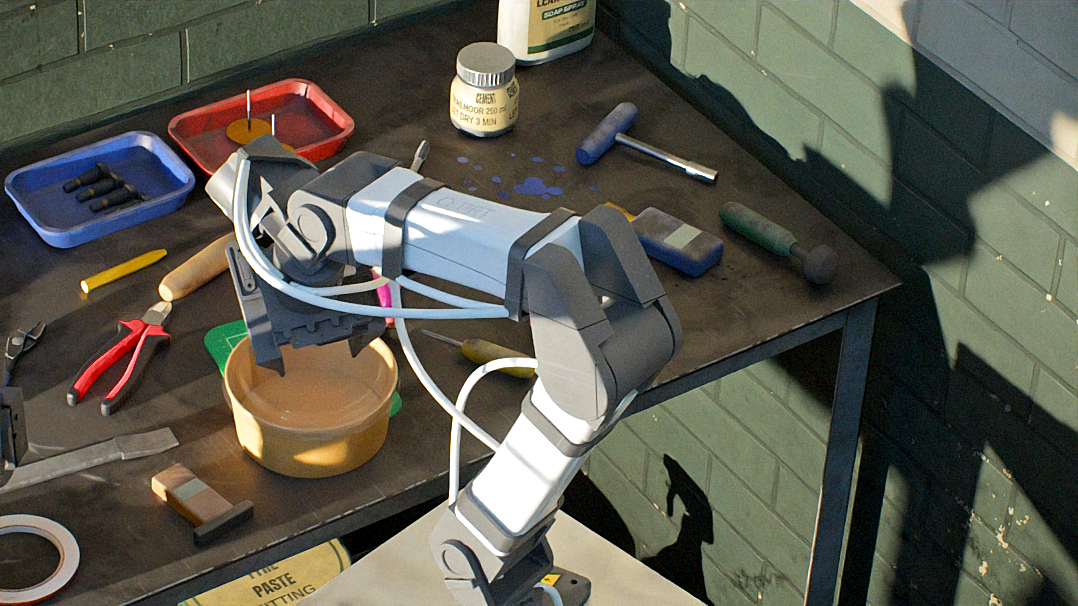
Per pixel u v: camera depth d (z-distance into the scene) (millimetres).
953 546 2781
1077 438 2551
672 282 2636
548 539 2349
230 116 2793
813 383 2903
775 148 2819
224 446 2426
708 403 3098
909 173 2639
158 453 2415
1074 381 2528
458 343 2531
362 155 2099
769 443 3016
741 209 2687
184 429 2441
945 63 2536
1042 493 2625
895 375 2770
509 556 2136
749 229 2674
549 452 2044
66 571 2287
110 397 2449
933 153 2597
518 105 2818
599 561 2331
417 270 2040
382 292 2559
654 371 1987
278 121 2810
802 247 2688
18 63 2716
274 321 2219
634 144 2786
